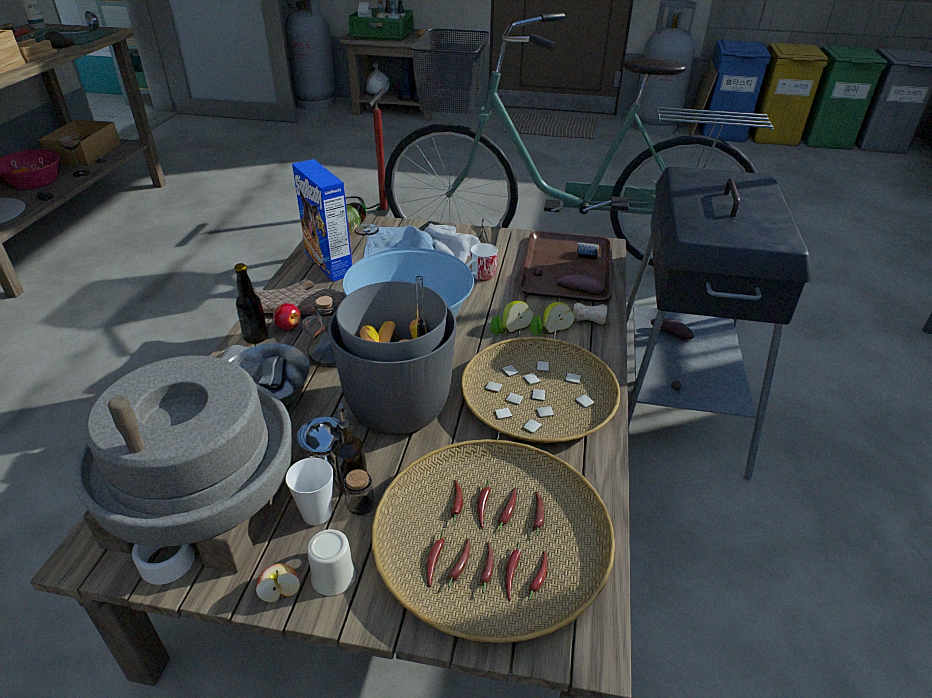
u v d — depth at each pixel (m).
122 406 1.056
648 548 1.829
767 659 1.583
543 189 2.835
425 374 1.397
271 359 1.668
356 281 1.906
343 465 1.348
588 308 1.874
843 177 3.864
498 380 1.690
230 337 1.832
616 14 4.308
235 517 1.187
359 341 1.357
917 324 2.690
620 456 1.491
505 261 2.174
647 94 4.274
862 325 2.682
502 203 3.550
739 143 4.284
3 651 1.583
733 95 4.143
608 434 1.546
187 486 1.148
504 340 1.761
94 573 1.244
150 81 4.577
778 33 4.200
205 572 1.247
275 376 1.652
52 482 1.997
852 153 4.163
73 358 2.470
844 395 2.341
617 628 1.166
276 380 1.647
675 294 1.732
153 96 4.640
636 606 1.690
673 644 1.611
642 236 3.268
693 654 1.592
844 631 1.641
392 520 1.330
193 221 3.355
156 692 1.511
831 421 2.236
